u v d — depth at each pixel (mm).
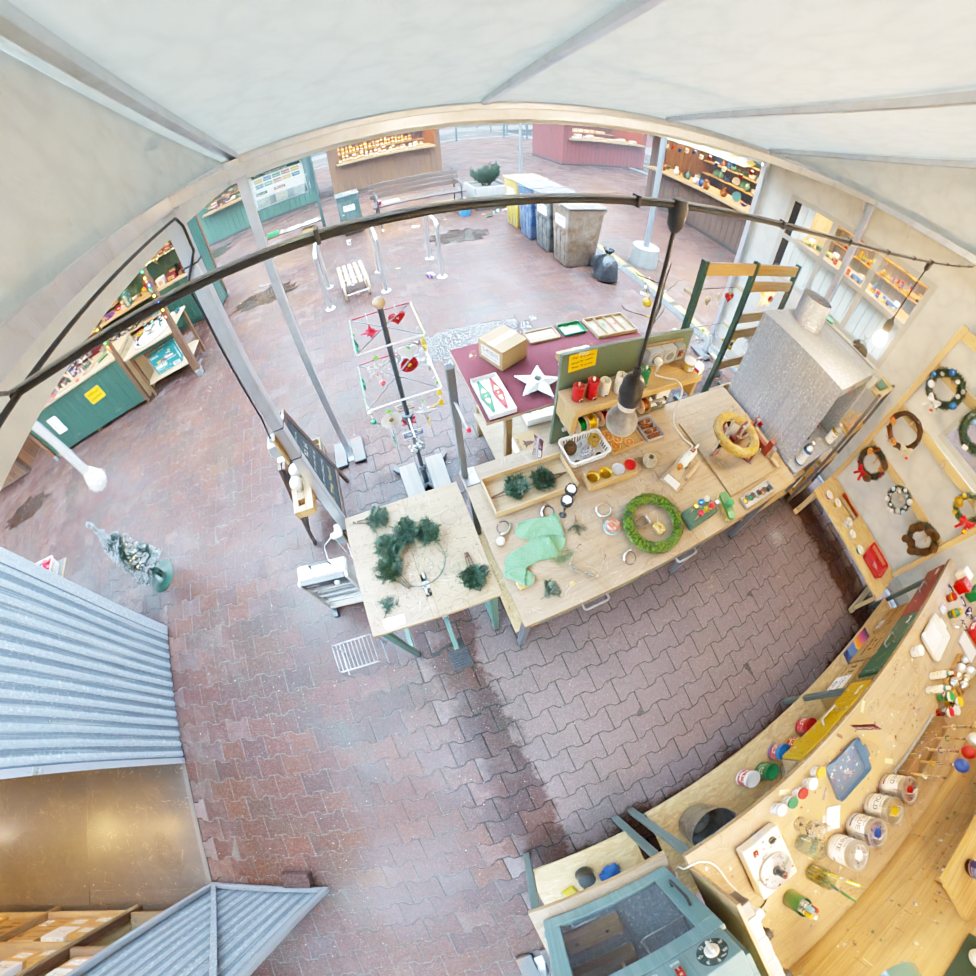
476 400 2087
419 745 1782
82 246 345
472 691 1974
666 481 1755
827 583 2123
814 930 477
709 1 345
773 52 464
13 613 812
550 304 3991
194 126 604
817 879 571
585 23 514
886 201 1133
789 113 815
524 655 2088
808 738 1018
